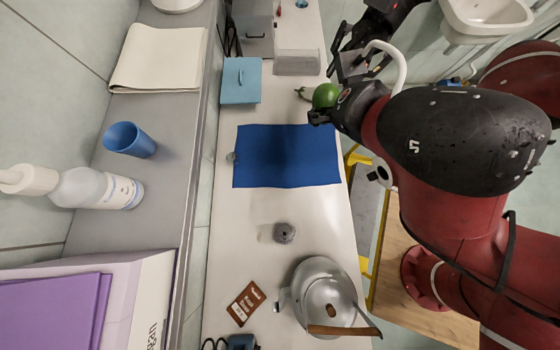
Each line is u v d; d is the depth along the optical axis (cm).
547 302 13.5
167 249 19.6
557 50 36.9
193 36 30.2
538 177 158.3
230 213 63.5
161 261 17.3
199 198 55.5
